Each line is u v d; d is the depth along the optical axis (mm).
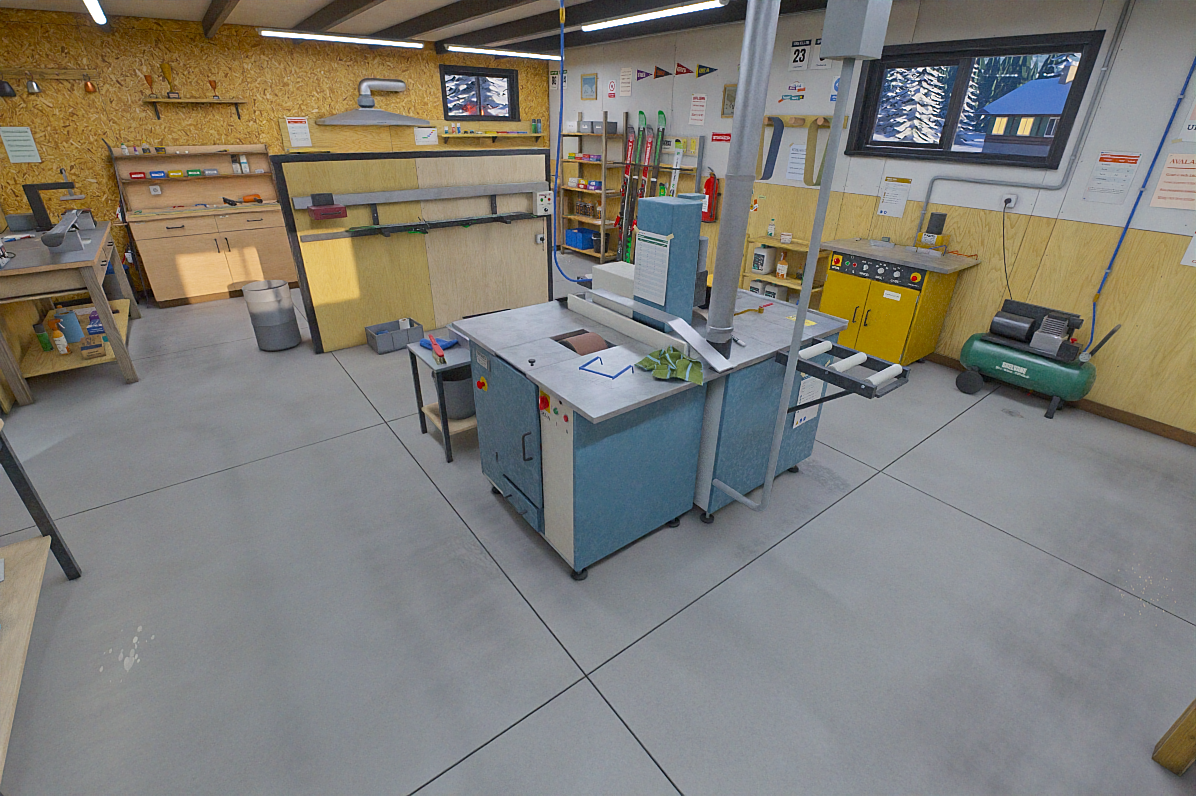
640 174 6495
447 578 2222
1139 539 2478
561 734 1658
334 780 1524
